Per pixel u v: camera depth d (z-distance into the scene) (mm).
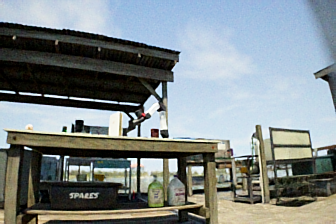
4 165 2441
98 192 1595
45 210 1394
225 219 2211
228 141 6510
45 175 3706
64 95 5127
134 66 3597
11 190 1208
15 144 1282
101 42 3228
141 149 1602
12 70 3690
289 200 3045
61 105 4970
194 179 5222
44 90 4838
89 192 1566
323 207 2133
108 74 4344
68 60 3175
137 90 5122
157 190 1773
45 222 1957
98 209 1567
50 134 1386
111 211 1525
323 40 197
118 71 3456
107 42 3268
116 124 1709
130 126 1862
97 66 3338
